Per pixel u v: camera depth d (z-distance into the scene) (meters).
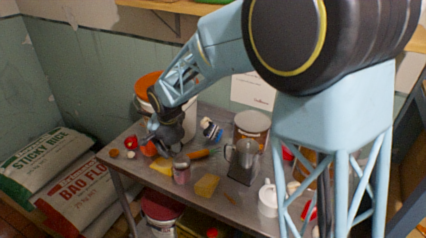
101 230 1.467
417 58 0.777
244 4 0.217
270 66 0.211
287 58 0.192
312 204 0.323
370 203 1.159
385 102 0.209
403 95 0.853
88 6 1.311
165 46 1.220
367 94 0.190
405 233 0.632
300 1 0.166
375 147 0.229
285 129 0.235
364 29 0.153
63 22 1.475
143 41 1.267
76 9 1.365
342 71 0.168
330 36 0.159
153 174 0.975
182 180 0.912
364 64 0.182
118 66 1.458
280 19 0.185
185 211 1.230
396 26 0.177
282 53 0.194
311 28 0.166
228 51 0.282
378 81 0.196
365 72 0.183
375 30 0.164
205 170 1.000
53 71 1.825
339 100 0.181
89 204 1.414
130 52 1.351
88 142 1.913
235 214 0.841
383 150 0.238
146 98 0.946
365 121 0.196
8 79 1.689
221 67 0.305
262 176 0.981
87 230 1.433
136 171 0.985
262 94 1.114
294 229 0.282
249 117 1.049
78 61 1.613
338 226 0.218
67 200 1.423
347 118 0.185
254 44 0.219
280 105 0.231
